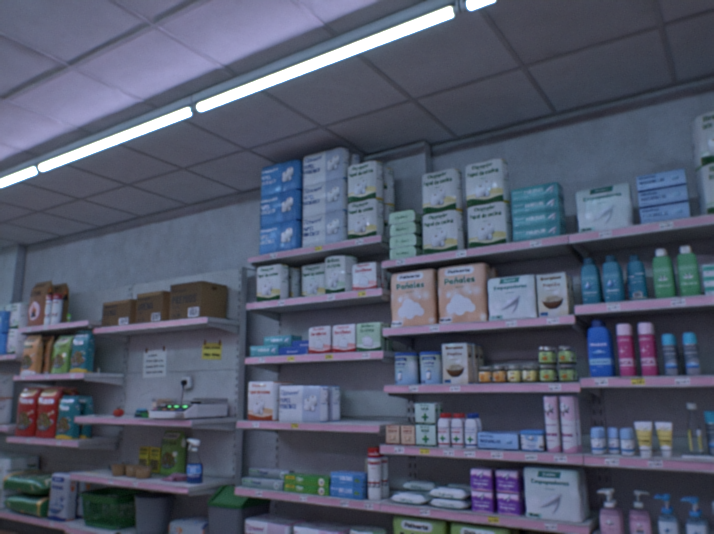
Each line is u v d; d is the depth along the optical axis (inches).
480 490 108.74
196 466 150.91
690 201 109.76
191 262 191.05
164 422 153.42
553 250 116.02
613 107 126.54
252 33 102.59
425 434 116.32
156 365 182.32
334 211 140.56
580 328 111.30
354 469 138.90
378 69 114.15
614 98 125.94
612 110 126.55
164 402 161.85
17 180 172.62
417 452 115.88
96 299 204.73
